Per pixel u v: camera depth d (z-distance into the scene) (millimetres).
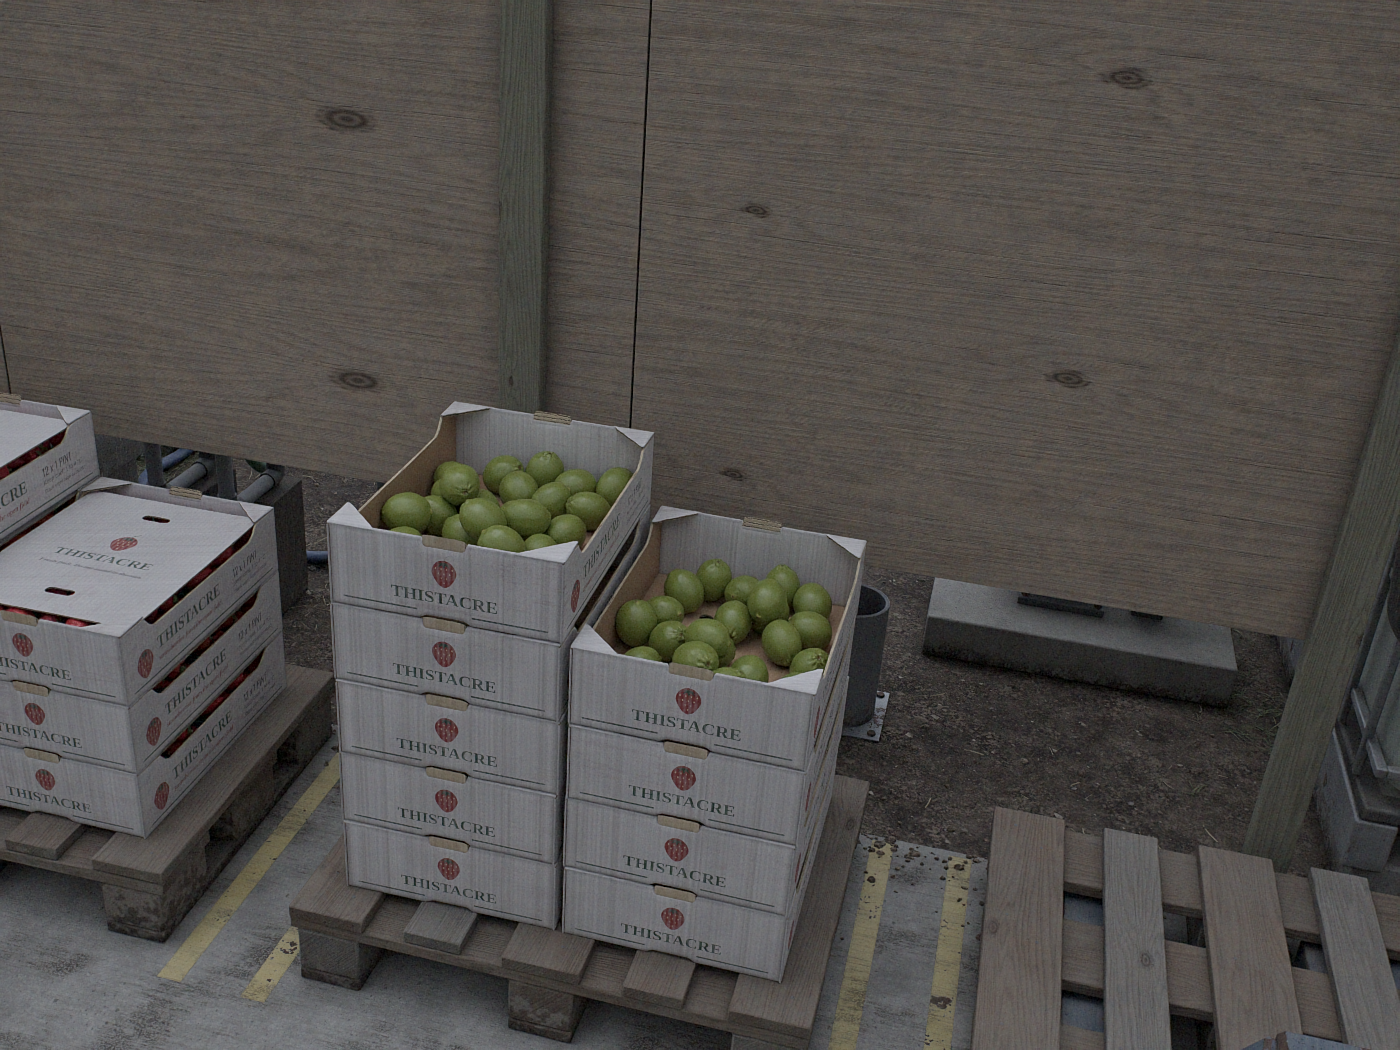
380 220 2411
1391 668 2417
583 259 2355
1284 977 2177
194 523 2463
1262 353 2161
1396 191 2022
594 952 2160
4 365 2723
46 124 2483
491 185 2338
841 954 2362
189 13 2335
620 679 1936
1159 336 2187
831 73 2136
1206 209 2092
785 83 2158
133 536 2408
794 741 1909
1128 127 2070
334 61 2311
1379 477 2163
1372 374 2136
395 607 1973
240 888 2407
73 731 2222
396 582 1954
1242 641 3373
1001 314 2230
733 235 2277
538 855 2104
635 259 2333
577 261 2359
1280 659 3308
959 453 2344
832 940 2188
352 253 2450
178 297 2568
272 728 2569
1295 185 2050
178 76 2386
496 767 2053
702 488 2483
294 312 2525
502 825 2096
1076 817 2735
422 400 2540
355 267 2460
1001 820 2471
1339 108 1994
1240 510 2273
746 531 2307
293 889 2413
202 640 2368
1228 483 2259
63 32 2402
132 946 2274
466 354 2480
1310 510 2246
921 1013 2258
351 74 2314
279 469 3117
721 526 2315
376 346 2515
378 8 2257
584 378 2446
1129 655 3104
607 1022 2199
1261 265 2108
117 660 2137
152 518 2570
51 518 2444
